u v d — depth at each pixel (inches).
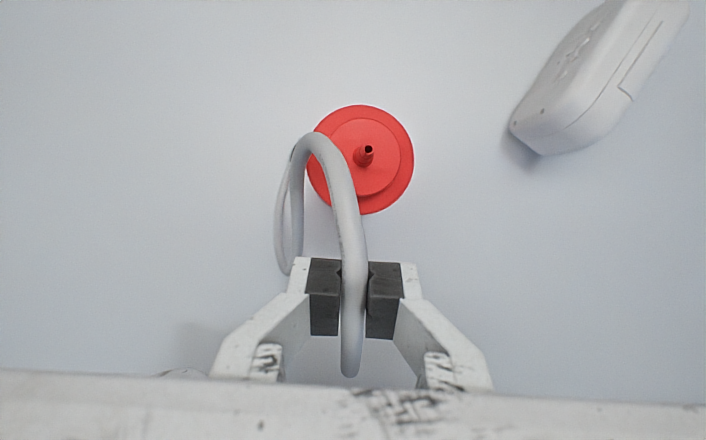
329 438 2.16
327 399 2.39
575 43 11.66
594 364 14.00
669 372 14.24
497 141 13.31
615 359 14.05
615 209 13.76
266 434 2.16
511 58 13.20
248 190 12.77
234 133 12.64
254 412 2.27
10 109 12.10
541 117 10.78
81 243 12.46
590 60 9.96
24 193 12.26
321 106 12.81
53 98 12.18
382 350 13.39
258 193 12.80
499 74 13.20
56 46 12.11
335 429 2.21
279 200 12.56
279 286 13.01
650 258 13.96
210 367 12.97
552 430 2.26
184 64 12.42
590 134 10.26
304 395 2.41
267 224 12.87
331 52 12.74
